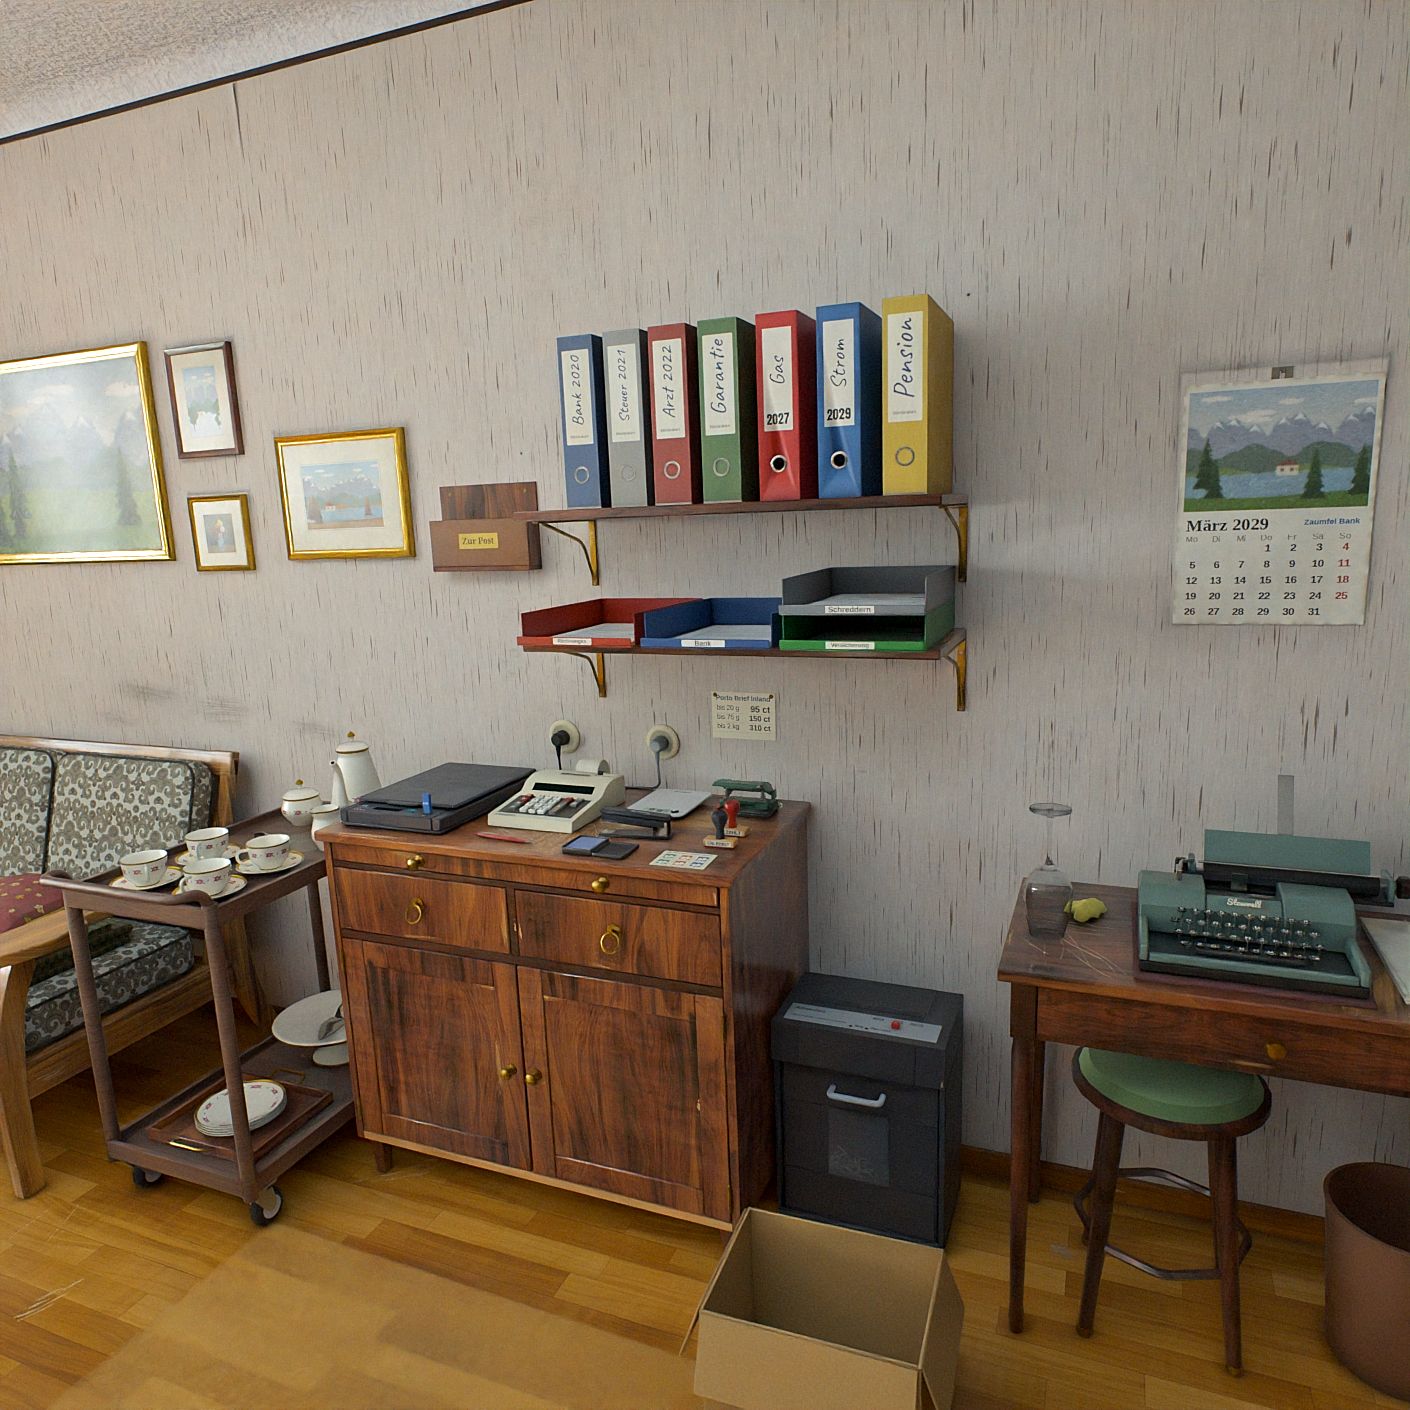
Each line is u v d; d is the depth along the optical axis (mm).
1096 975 1580
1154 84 1688
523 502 2308
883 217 1894
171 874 2152
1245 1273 1876
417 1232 2071
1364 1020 1421
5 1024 2167
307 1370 1742
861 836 2154
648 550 2216
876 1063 1897
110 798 2765
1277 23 1609
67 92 2562
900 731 2076
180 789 2674
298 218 2399
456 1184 2217
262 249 2457
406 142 2249
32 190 2710
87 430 2788
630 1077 1920
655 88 2012
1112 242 1757
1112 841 1955
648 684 2281
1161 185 1713
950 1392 1442
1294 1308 1792
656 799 2162
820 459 1733
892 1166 1947
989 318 1857
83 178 2633
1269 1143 1952
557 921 1909
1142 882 1683
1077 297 1795
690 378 1809
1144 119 1704
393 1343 1792
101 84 2518
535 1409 1648
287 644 2676
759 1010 1934
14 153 2709
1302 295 1666
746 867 1797
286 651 2682
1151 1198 2048
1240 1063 1519
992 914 2076
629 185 2071
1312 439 1697
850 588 2046
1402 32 1552
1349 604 1723
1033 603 1925
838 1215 2016
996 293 1844
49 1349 1809
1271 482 1732
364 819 2094
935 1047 1848
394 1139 2197
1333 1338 1686
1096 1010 1587
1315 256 1649
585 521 2212
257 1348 1793
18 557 2998
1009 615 1947
